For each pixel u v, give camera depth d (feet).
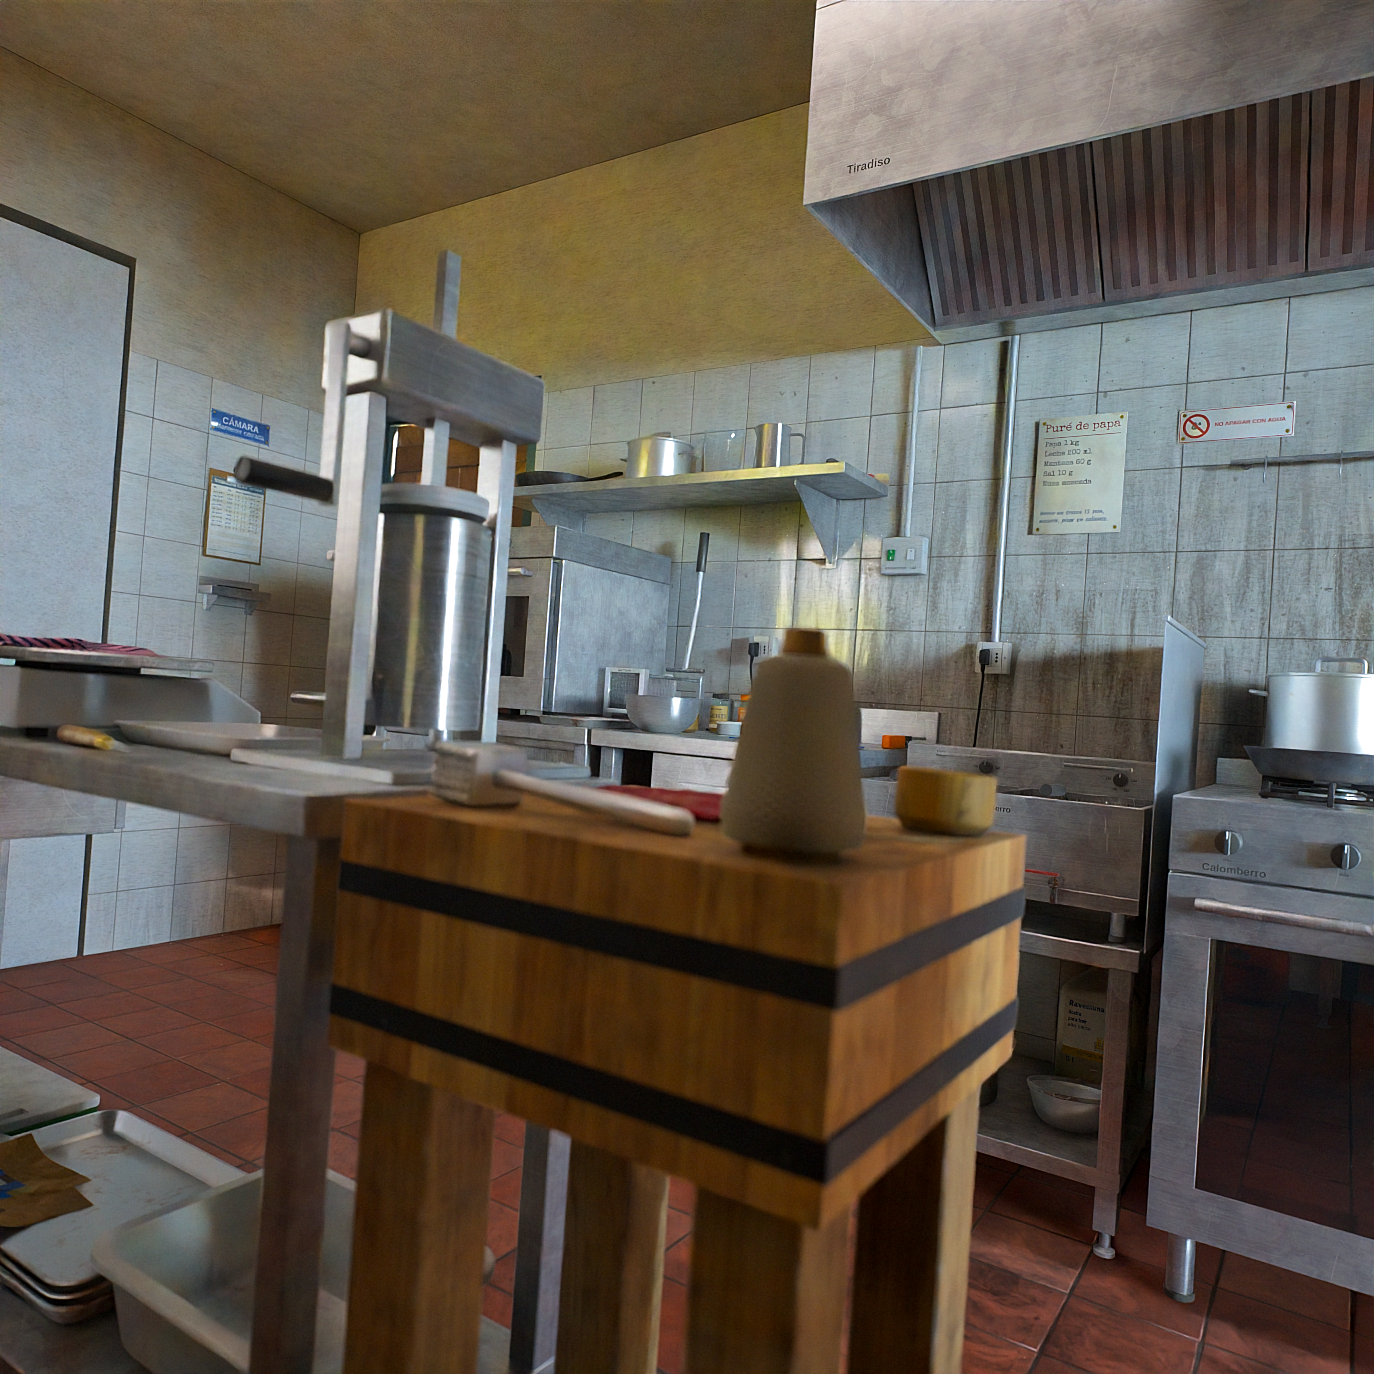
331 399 3.350
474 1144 2.724
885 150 6.451
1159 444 8.097
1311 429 7.534
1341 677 6.433
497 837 2.406
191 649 11.960
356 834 2.679
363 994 2.633
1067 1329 5.449
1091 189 7.606
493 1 8.860
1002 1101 7.268
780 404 9.996
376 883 2.627
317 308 13.156
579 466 11.357
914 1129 2.329
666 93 10.024
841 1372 4.971
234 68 10.107
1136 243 7.680
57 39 9.835
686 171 10.758
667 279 10.829
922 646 9.086
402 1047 2.547
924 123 6.316
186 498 11.816
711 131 10.610
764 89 9.849
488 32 9.282
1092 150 8.190
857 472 8.700
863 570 9.431
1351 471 7.384
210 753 3.874
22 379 10.312
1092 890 6.352
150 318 11.368
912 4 6.398
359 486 3.483
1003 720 8.663
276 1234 2.905
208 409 11.985
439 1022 2.480
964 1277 2.948
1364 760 5.431
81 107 10.652
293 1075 2.898
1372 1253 5.133
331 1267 4.281
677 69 9.632
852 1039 2.000
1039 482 8.560
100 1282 3.960
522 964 2.345
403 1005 2.552
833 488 9.104
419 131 11.023
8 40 9.905
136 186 11.165
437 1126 2.607
